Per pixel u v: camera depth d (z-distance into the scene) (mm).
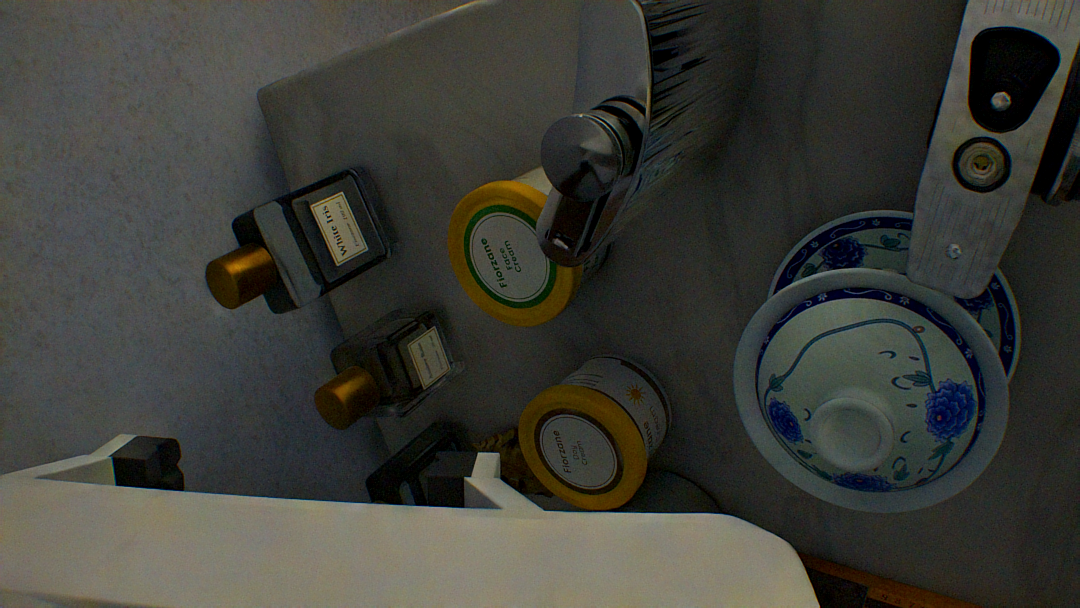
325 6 562
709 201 356
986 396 259
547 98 378
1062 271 285
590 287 411
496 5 370
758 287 361
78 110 409
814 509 394
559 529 124
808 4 297
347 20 579
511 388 472
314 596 104
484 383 483
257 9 512
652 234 379
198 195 472
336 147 466
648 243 382
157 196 449
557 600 105
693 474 427
